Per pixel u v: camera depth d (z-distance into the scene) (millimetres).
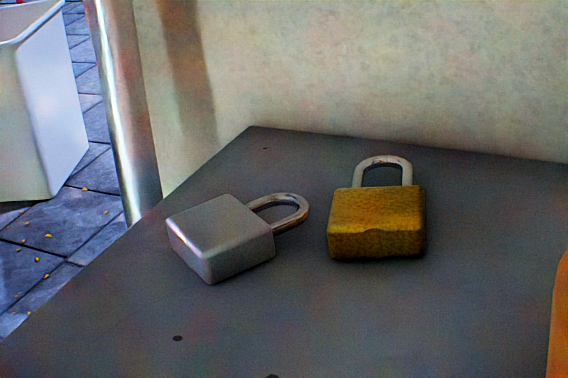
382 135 433
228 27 446
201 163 510
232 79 464
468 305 302
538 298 299
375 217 334
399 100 417
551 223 341
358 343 293
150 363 298
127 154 447
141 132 445
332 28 415
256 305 322
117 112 437
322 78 434
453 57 389
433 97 406
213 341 305
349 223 333
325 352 291
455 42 385
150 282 345
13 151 2205
